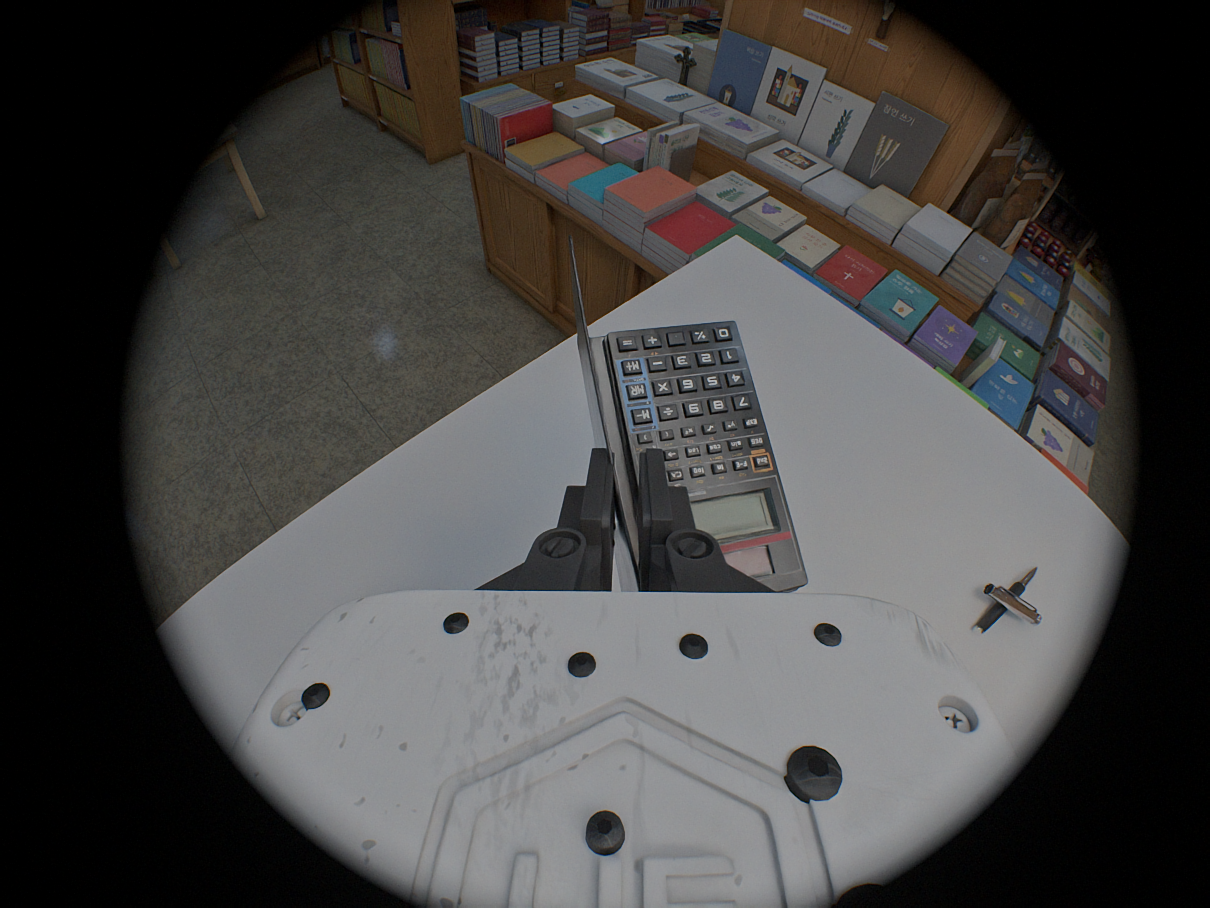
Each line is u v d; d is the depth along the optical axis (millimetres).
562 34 2309
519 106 1307
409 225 2070
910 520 546
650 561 107
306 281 1823
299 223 2031
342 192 2187
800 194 1251
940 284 1115
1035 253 1426
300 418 1478
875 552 519
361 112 2690
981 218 1154
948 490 575
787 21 1164
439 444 537
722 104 1421
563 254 1514
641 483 120
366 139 2504
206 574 1172
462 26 2108
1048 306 1219
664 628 60
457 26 2102
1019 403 977
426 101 2106
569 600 65
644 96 1410
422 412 1540
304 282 1819
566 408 582
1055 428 959
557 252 1532
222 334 1636
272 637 405
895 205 1191
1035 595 506
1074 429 965
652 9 3133
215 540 1228
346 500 489
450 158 2425
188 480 1311
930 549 528
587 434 565
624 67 1538
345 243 1970
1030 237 1468
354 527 474
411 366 1637
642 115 1456
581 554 96
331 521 474
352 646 56
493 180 1498
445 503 500
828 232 1266
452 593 65
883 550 522
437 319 1768
